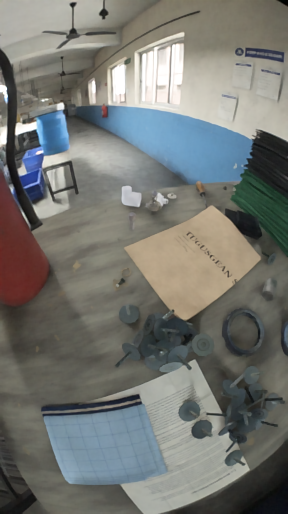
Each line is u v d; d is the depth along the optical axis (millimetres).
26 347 252
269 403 173
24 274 265
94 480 104
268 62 330
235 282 334
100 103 4069
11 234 216
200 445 151
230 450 132
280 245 404
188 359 250
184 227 432
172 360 230
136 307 309
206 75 898
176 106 1689
